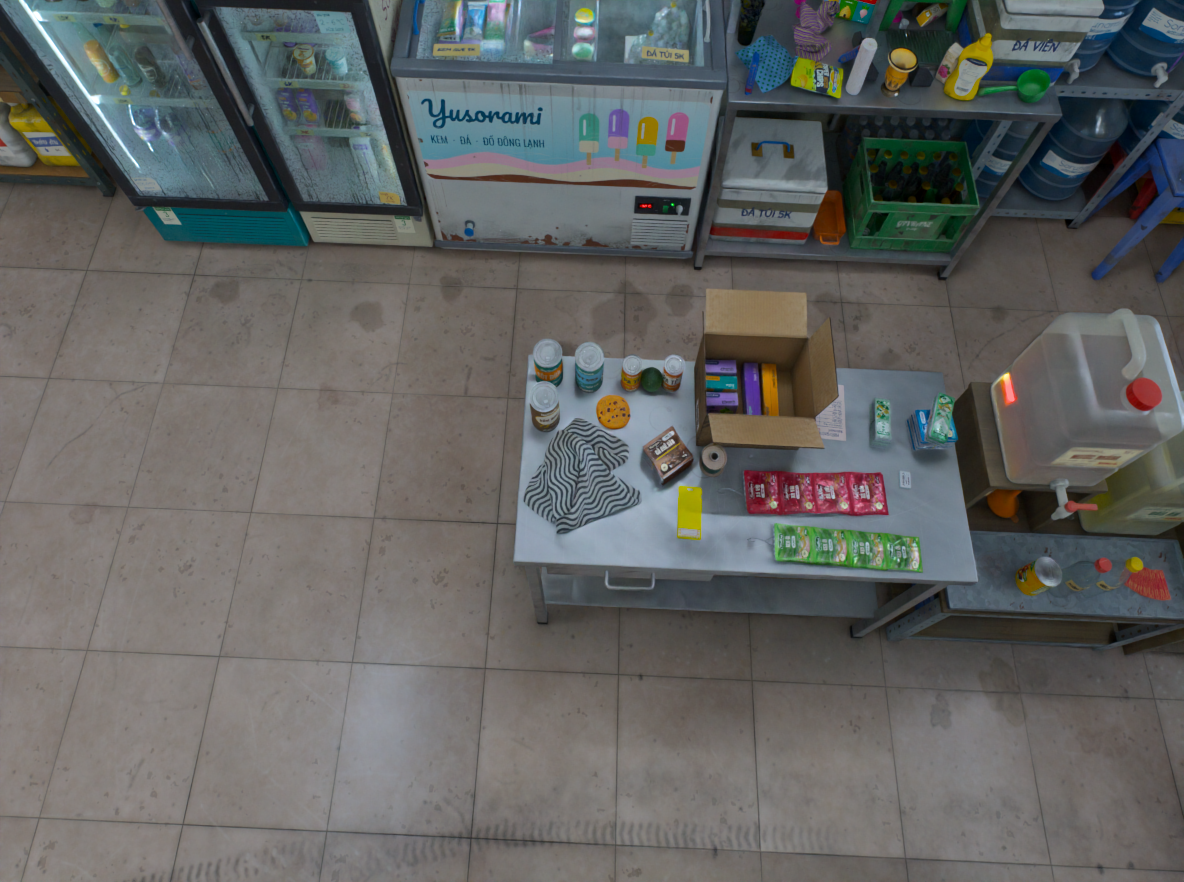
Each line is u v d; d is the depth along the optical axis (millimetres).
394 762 2291
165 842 2200
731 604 2269
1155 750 2329
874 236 2848
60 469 2648
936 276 3010
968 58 2181
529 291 2960
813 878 2183
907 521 1810
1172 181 2650
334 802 2246
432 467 2667
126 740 2306
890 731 2342
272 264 2996
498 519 2595
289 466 2662
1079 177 2917
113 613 2455
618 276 2993
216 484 2633
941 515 1816
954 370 2844
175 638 2427
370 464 2668
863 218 2768
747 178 2660
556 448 1820
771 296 1829
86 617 2449
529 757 2301
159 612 2458
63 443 2686
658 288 2973
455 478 2652
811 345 1792
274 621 2451
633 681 2391
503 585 2506
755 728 2341
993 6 2183
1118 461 1715
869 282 2995
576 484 1807
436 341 2867
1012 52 2217
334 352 2843
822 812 2251
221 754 2294
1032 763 2311
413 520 2590
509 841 2211
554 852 2201
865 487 1828
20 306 2906
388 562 2532
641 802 2256
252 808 2237
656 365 1968
